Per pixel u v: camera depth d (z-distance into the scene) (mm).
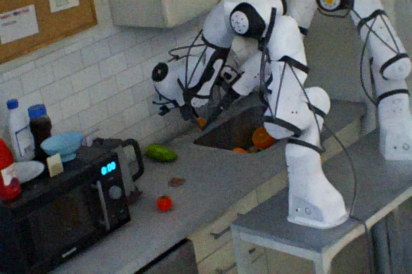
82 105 3612
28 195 2972
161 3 3478
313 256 2865
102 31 3651
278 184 3664
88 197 3122
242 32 2866
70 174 3081
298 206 3014
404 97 3312
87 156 3204
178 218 3272
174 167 3713
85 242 3133
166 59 3939
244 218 3107
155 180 3623
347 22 3951
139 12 3569
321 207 2949
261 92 3304
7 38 3302
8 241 2986
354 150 3477
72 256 3095
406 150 3336
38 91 3443
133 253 3083
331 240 2864
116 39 3711
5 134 3351
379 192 3114
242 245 3098
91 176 3122
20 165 3193
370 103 4003
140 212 3373
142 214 3354
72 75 3559
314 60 4140
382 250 4242
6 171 2935
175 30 3962
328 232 2915
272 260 3686
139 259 3057
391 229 3789
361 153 3440
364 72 3963
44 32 3425
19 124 3204
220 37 3011
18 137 3207
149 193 3517
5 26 3290
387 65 3196
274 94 2914
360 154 3433
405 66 3192
